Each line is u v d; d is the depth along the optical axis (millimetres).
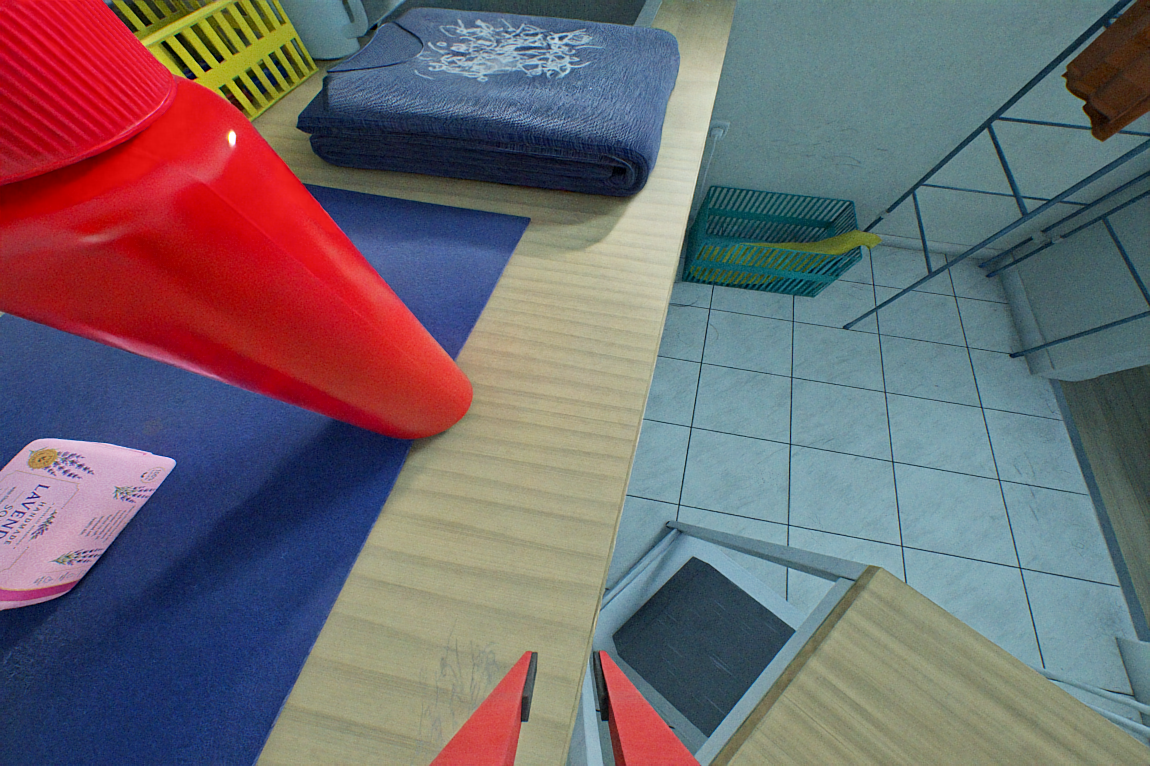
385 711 170
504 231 313
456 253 300
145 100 58
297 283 87
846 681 296
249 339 90
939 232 1444
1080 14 834
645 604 801
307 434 228
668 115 406
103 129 54
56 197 55
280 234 79
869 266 1489
